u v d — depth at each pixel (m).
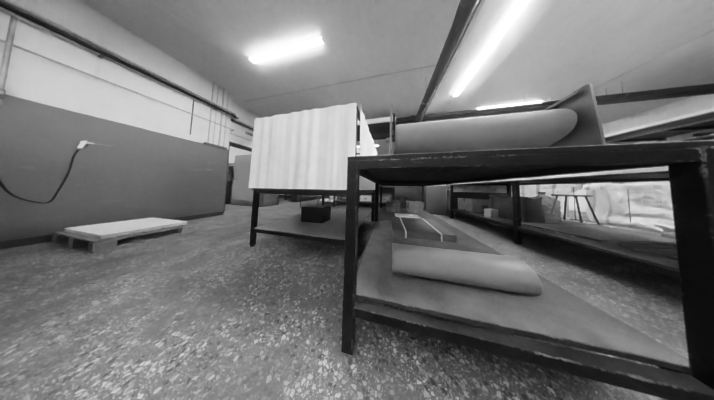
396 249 0.625
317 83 2.434
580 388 0.377
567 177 1.040
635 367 0.309
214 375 0.390
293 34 1.662
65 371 0.394
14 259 0.966
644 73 2.121
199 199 2.289
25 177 1.187
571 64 1.992
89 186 1.443
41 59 1.236
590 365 0.311
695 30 1.553
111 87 1.549
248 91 2.667
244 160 3.945
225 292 0.697
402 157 0.441
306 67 2.114
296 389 0.366
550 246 1.355
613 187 2.276
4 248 1.121
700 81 2.253
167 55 1.937
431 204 3.060
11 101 1.139
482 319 0.404
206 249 1.168
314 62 2.028
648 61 1.926
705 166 0.287
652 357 0.317
